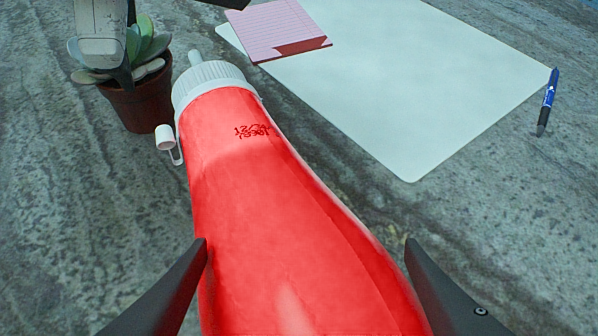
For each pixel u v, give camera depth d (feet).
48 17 2.163
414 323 0.457
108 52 0.891
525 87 1.670
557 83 1.696
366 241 0.520
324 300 0.440
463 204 1.305
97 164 1.448
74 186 1.384
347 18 2.033
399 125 1.534
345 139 1.501
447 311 0.357
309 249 0.480
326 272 0.461
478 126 1.524
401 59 1.802
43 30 2.074
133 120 1.475
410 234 1.239
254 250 0.490
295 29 1.947
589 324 1.035
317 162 1.433
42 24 2.116
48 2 2.282
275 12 2.055
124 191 1.367
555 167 1.395
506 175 1.377
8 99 1.707
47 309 1.097
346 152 1.460
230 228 0.526
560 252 1.181
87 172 1.424
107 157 1.469
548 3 2.151
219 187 0.576
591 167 1.390
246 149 0.606
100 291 1.134
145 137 1.530
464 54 1.824
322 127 1.543
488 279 1.136
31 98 1.704
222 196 0.564
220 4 0.951
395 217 1.280
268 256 0.479
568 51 1.852
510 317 1.061
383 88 1.675
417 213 1.287
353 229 0.527
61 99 1.692
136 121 1.480
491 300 1.095
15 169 1.440
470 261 1.174
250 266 0.479
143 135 1.537
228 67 0.749
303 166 0.618
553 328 1.035
